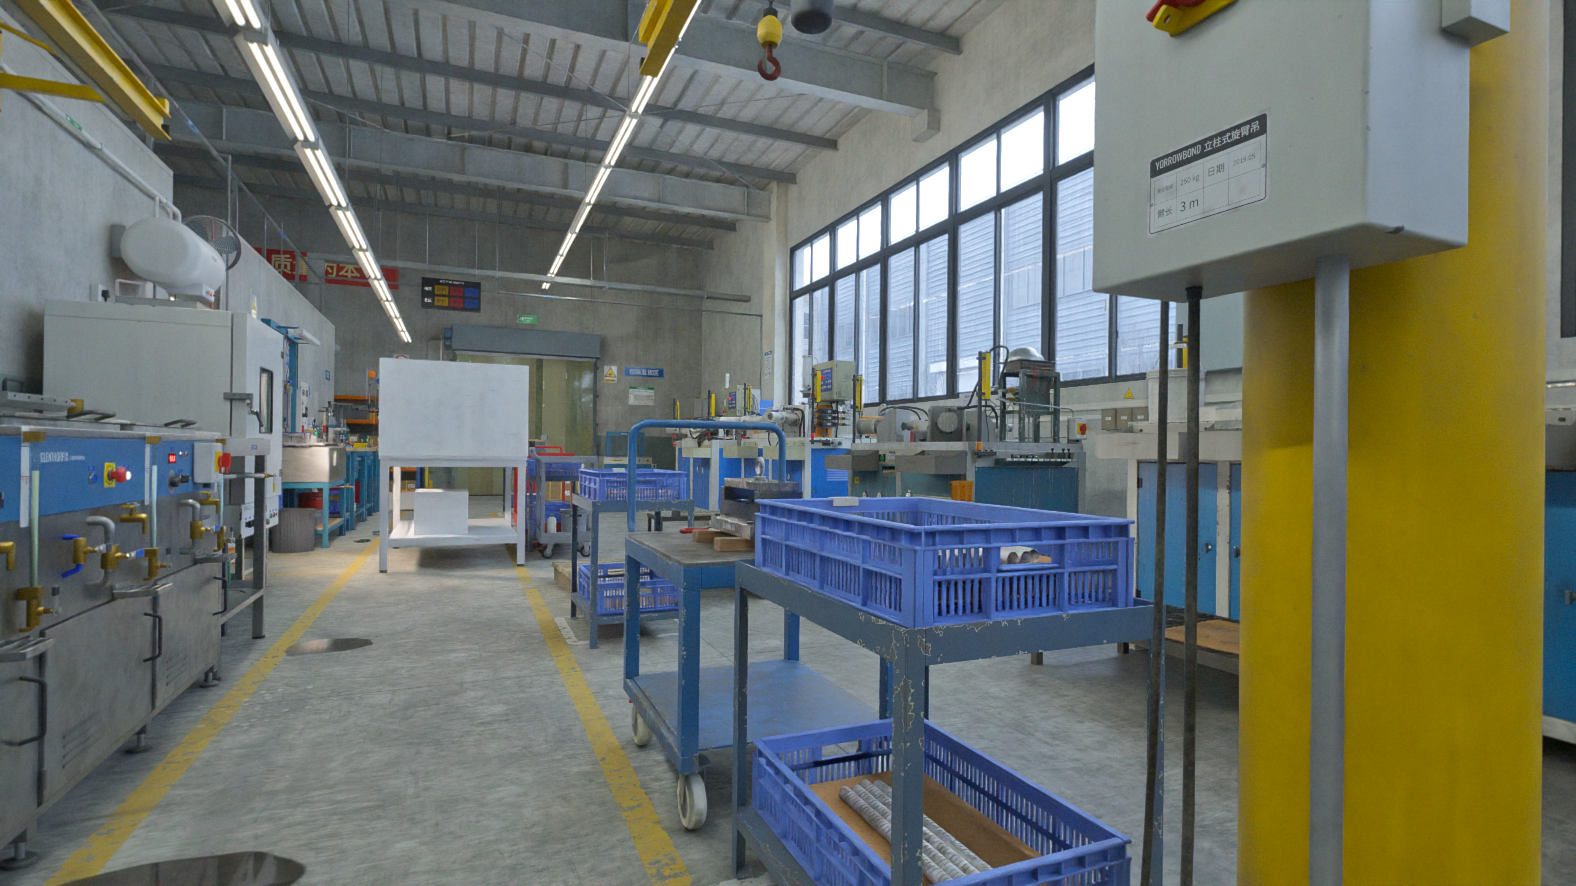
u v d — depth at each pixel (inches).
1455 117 21.39
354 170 447.21
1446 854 23.56
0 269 119.82
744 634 62.13
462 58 317.60
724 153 418.20
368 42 306.30
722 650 130.11
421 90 348.83
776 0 267.61
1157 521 34.45
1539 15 23.99
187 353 133.06
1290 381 26.49
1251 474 28.43
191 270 160.73
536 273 564.92
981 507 58.65
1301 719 25.97
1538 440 24.10
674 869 61.90
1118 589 45.54
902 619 40.73
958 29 291.57
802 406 287.38
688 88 342.19
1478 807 23.44
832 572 50.84
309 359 361.64
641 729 86.03
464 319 545.37
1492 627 23.48
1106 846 45.14
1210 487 121.20
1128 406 219.29
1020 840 53.84
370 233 521.51
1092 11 235.27
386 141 379.08
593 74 332.08
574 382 575.08
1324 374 22.73
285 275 501.71
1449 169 21.28
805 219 431.73
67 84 119.82
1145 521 132.67
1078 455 189.48
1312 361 25.79
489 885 59.33
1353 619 24.77
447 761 82.70
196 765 80.91
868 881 44.78
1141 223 26.30
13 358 123.58
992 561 41.84
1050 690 110.12
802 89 293.39
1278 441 26.90
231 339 136.05
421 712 97.91
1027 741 90.43
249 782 76.98
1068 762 84.39
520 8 251.05
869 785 60.30
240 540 163.27
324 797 73.88
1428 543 23.75
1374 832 24.35
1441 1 21.10
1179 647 98.03
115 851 63.64
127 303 131.40
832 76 297.12
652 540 81.74
